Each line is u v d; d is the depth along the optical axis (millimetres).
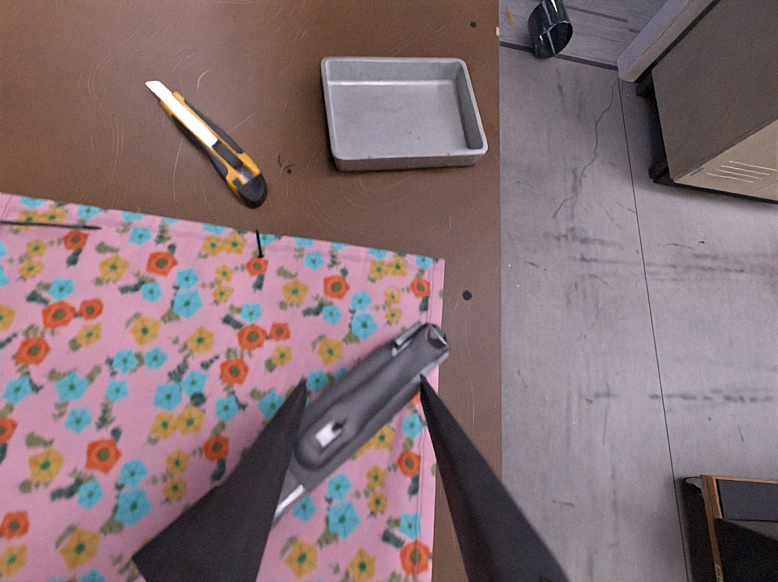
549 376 1149
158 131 261
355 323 240
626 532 1044
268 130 275
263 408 217
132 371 212
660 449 1132
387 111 295
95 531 187
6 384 201
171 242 238
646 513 1068
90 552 185
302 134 279
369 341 238
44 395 202
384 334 241
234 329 228
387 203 272
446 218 275
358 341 237
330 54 306
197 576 83
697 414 1186
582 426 1117
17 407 198
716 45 1238
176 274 232
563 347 1186
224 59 288
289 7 315
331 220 261
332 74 289
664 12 1396
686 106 1327
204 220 247
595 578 996
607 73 1610
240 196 251
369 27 322
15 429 195
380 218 267
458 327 251
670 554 1044
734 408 1213
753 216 1485
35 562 180
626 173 1452
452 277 261
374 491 212
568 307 1233
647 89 1557
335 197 267
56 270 222
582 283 1269
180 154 258
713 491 977
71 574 181
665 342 1249
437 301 253
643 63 1523
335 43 311
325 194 266
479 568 94
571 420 1118
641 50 1495
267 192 257
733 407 1213
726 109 1173
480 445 230
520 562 88
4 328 209
